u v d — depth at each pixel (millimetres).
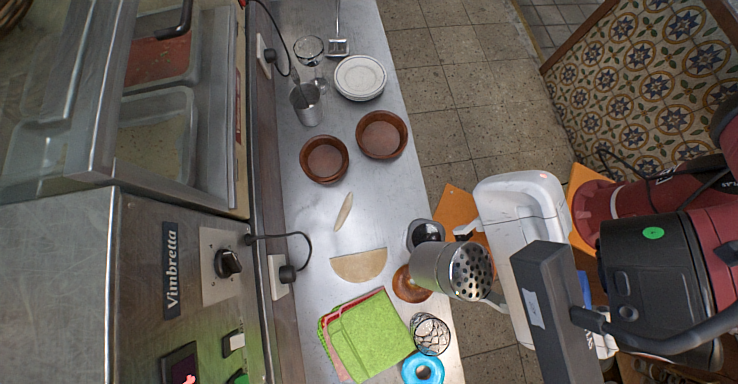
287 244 590
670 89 1023
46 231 154
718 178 300
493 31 1891
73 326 139
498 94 1737
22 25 1925
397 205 616
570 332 134
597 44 1323
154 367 168
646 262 142
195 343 214
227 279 301
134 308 163
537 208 198
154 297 184
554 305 131
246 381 272
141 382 155
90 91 163
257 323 360
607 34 1255
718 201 297
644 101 1142
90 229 155
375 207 614
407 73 1768
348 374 503
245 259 365
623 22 1161
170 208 222
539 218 200
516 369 1294
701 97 919
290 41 740
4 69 1799
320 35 746
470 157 1611
